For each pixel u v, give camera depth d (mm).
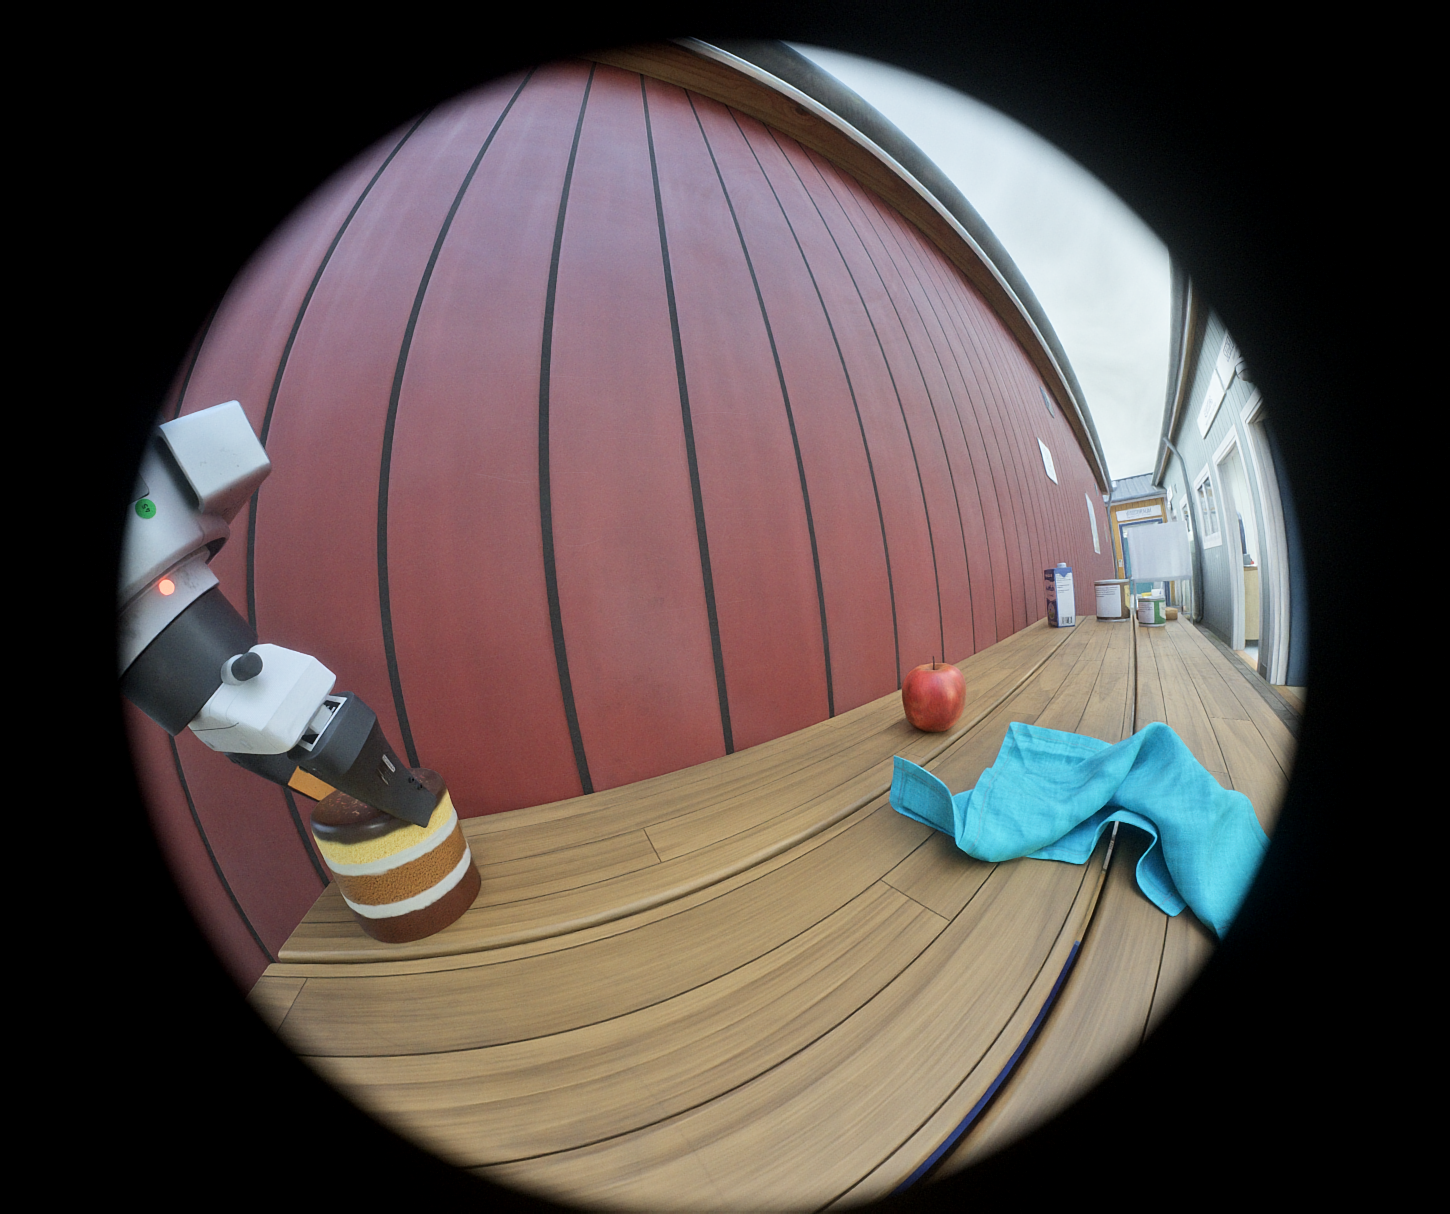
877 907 124
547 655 277
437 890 120
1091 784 113
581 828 227
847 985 88
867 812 205
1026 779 163
